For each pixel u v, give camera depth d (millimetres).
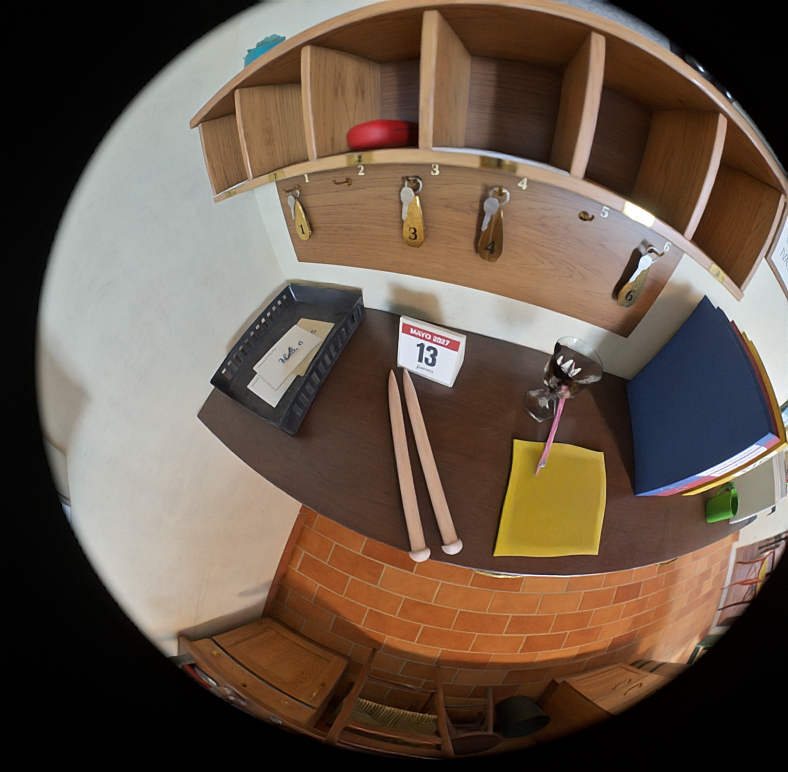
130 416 167
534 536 279
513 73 116
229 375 437
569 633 486
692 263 207
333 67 86
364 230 387
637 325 361
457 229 342
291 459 344
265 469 324
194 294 310
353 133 139
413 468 354
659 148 94
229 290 408
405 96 175
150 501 173
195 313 327
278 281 566
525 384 458
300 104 162
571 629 503
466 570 835
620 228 235
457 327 550
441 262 402
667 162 92
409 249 399
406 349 438
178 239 220
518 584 764
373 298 557
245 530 515
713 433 159
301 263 522
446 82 104
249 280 461
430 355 424
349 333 503
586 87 56
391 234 382
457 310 508
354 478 337
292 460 343
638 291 279
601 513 286
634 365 438
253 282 477
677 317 296
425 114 117
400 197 319
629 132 117
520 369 480
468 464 361
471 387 451
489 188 271
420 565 851
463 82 130
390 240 393
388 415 410
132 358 174
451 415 414
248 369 447
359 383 447
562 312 397
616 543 247
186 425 332
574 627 507
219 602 247
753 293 126
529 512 305
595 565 230
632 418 399
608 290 322
